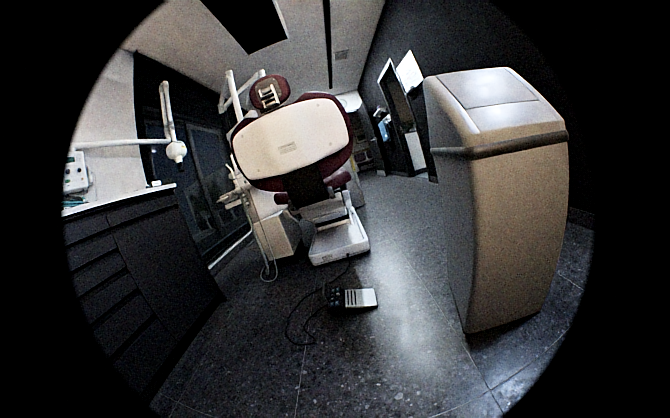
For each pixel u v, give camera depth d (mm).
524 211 283
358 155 7813
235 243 2345
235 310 1044
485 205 319
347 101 4916
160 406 295
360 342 614
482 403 205
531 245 293
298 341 701
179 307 755
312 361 578
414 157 3524
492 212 317
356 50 2633
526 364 216
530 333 287
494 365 285
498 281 353
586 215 380
